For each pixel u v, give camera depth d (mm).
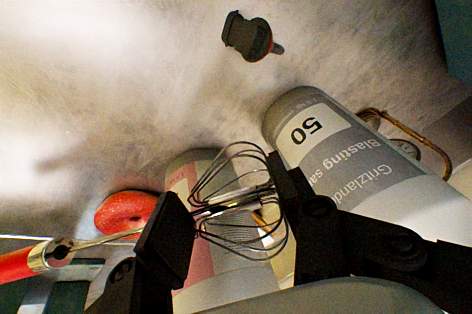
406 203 116
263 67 201
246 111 230
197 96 202
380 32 212
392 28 213
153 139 220
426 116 336
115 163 226
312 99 202
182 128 221
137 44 160
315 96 205
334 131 165
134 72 172
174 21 157
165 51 168
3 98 158
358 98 265
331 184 147
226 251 153
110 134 202
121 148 216
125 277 74
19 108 166
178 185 208
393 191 122
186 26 161
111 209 239
